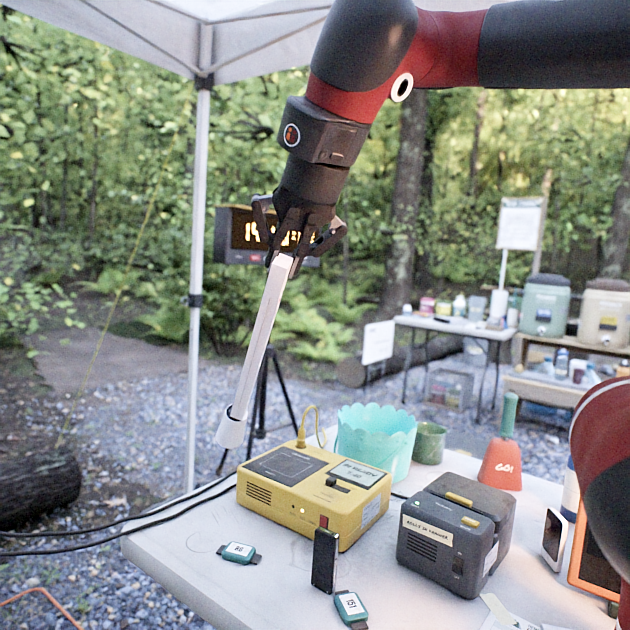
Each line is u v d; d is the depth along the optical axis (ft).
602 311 10.525
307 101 1.608
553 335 11.290
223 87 13.592
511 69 1.644
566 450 10.419
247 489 2.809
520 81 1.669
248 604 2.072
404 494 3.158
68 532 2.497
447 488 2.596
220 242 6.236
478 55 1.684
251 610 2.044
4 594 5.112
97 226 46.468
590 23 1.445
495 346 19.198
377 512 2.771
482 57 1.677
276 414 11.406
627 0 1.394
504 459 3.318
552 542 2.476
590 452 1.211
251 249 6.510
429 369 17.360
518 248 12.510
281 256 2.028
